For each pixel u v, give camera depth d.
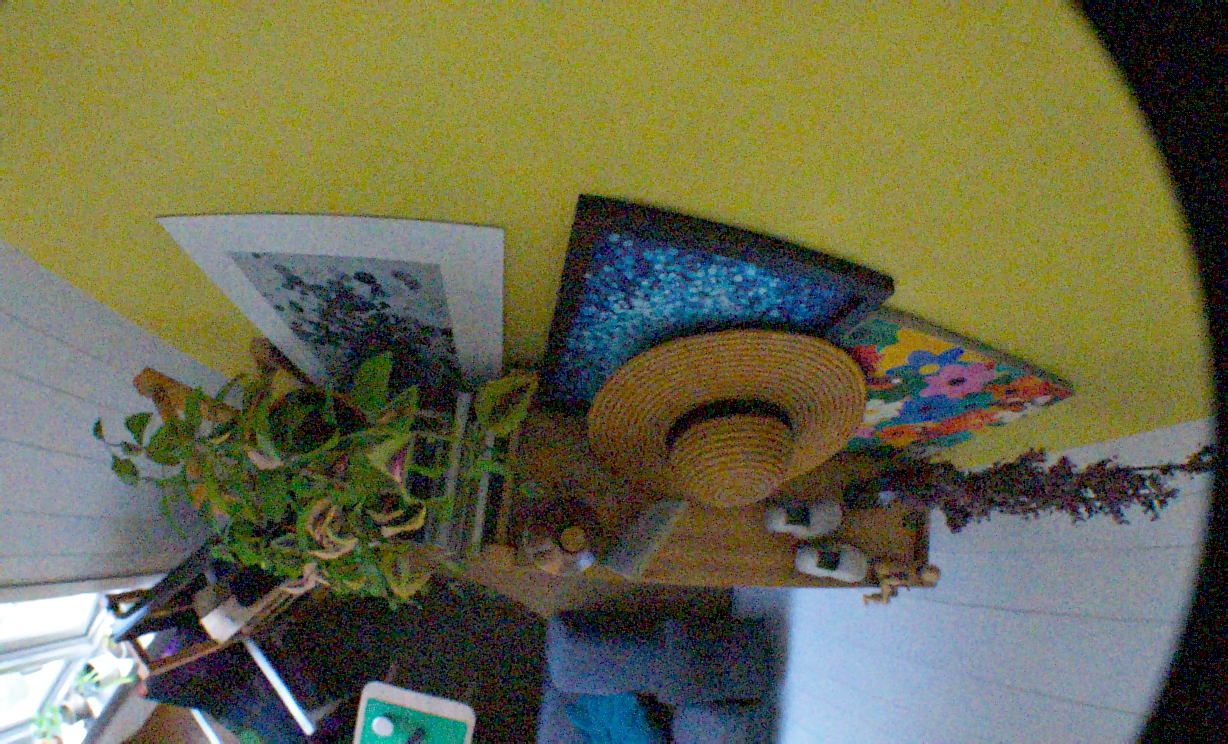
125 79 0.204
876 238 0.305
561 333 0.517
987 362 0.406
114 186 0.324
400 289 0.513
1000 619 0.800
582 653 1.768
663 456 0.648
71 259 0.468
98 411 0.778
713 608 2.398
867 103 0.193
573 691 1.751
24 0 0.111
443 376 0.776
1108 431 0.522
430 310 0.556
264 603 1.510
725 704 1.685
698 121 0.246
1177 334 0.215
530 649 2.303
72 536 0.884
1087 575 0.571
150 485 1.097
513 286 0.504
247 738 1.752
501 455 0.322
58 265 0.484
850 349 0.454
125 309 0.665
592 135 0.275
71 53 0.166
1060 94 0.119
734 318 0.458
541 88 0.241
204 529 1.533
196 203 0.367
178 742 2.009
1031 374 0.402
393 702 1.758
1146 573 0.416
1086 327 0.293
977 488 0.405
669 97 0.232
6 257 0.412
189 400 0.312
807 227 0.319
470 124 0.277
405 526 0.457
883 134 0.209
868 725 1.171
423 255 0.444
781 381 0.494
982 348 0.401
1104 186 0.150
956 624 0.950
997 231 0.242
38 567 0.801
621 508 0.738
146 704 1.774
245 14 0.178
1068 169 0.158
